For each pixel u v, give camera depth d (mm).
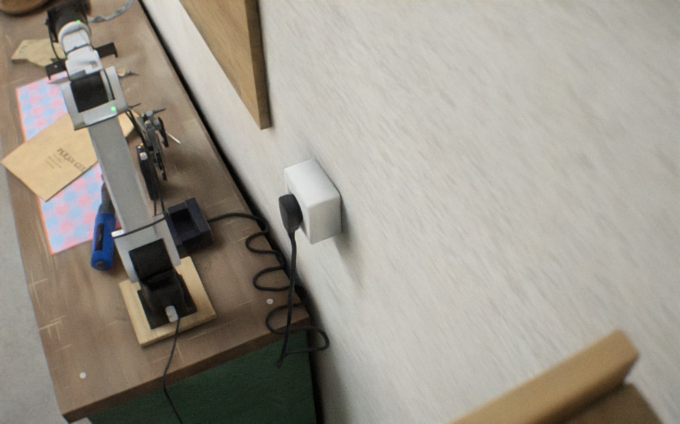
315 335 1335
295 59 830
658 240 352
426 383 815
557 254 456
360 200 799
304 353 1339
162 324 1185
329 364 1315
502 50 429
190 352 1168
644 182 347
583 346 462
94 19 1859
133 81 1664
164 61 1712
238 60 1021
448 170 565
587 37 348
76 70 1029
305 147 928
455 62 490
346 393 1269
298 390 1441
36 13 1924
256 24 910
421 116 575
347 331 1084
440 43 499
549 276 475
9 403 1886
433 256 660
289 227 893
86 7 1887
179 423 1320
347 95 715
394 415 1007
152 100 1611
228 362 1239
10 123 1585
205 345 1177
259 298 1239
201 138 1516
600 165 379
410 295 758
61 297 1246
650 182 343
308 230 882
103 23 1853
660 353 380
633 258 378
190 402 1281
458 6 456
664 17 289
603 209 391
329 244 994
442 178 581
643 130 334
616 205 378
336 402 1396
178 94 1621
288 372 1365
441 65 510
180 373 1157
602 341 177
